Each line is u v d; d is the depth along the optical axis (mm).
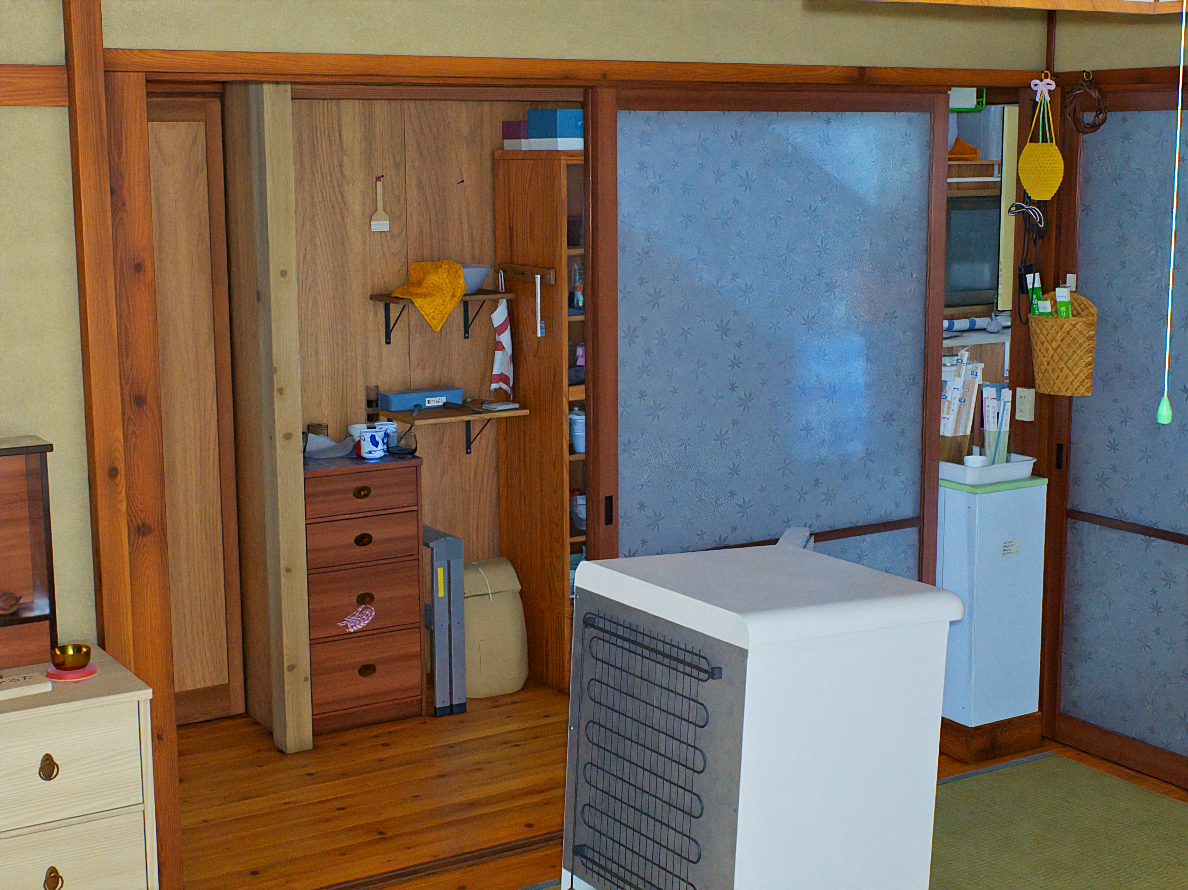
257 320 5044
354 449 5329
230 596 5331
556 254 5380
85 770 3267
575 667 3497
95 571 3632
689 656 3178
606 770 3390
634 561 3470
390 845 4394
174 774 3801
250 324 5094
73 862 3280
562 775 4874
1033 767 4917
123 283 3593
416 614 5323
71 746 3247
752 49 4350
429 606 5560
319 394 5479
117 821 3314
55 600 3455
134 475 3661
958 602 3315
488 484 5846
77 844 3279
